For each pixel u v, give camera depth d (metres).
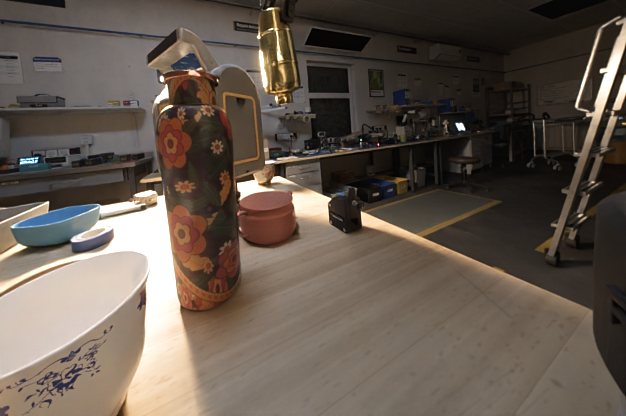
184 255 0.169
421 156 3.984
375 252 0.239
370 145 2.445
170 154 0.164
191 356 0.140
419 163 3.811
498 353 0.126
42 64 1.823
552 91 4.620
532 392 0.107
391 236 0.271
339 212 0.295
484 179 3.073
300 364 0.129
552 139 4.633
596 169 1.247
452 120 4.403
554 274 1.157
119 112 2.051
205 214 0.169
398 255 0.230
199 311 0.176
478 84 4.827
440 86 4.222
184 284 0.172
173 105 0.173
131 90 2.090
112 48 2.026
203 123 0.167
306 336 0.147
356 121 3.347
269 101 2.700
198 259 0.169
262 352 0.138
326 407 0.108
